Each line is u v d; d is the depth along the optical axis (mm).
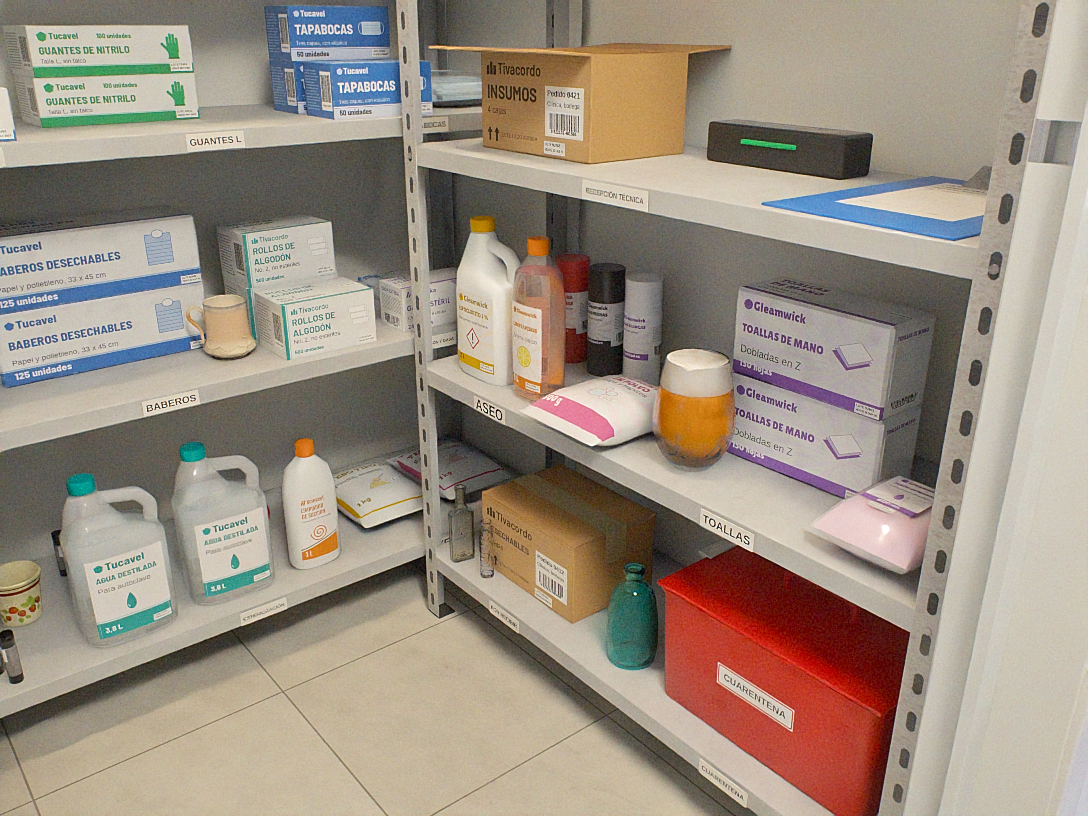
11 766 1492
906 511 1037
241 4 1753
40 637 1571
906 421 1178
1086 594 806
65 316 1486
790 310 1201
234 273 1680
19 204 1622
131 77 1450
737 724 1320
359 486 1935
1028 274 764
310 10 1568
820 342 1176
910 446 1203
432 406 1740
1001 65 1141
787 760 1259
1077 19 693
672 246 1637
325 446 2150
